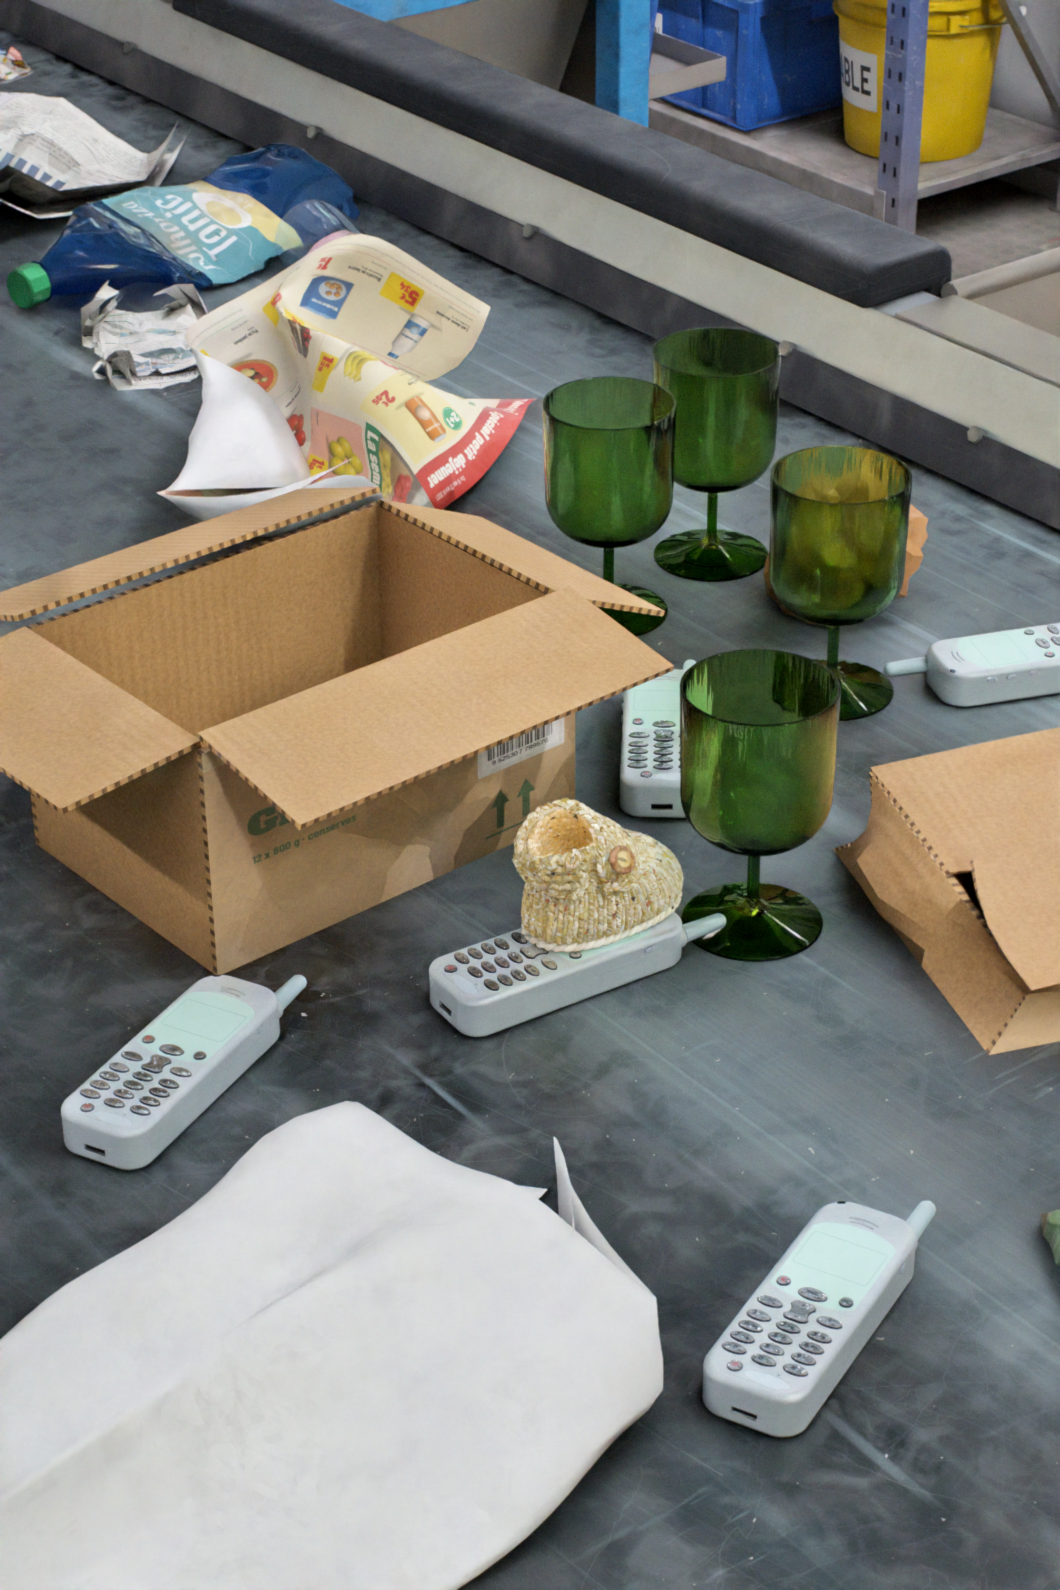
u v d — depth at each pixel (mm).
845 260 2125
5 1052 1492
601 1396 1228
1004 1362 1295
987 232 4991
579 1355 1233
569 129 2357
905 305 2127
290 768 1465
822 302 2157
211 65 2703
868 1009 1519
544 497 2032
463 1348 1252
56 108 2620
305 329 2052
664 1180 1402
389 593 1741
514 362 2230
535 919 1518
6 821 1679
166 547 1686
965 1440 1254
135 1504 1195
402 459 1989
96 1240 1368
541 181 2379
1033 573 1931
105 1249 1362
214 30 2704
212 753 1485
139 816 1553
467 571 1673
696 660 1834
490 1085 1466
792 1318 1283
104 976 1548
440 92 2452
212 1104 1454
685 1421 1264
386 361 2150
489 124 2407
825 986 1537
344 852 1572
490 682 1536
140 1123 1404
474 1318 1264
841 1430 1259
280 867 1546
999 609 1889
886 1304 1314
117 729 1498
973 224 5023
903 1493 1228
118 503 2028
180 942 1566
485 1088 1464
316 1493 1215
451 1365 1245
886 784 1615
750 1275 1344
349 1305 1255
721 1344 1271
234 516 1737
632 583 1923
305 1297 1250
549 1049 1491
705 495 2033
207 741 1474
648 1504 1223
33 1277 1346
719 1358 1263
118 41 2792
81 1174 1409
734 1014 1516
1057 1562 1195
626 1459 1245
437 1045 1495
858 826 1669
